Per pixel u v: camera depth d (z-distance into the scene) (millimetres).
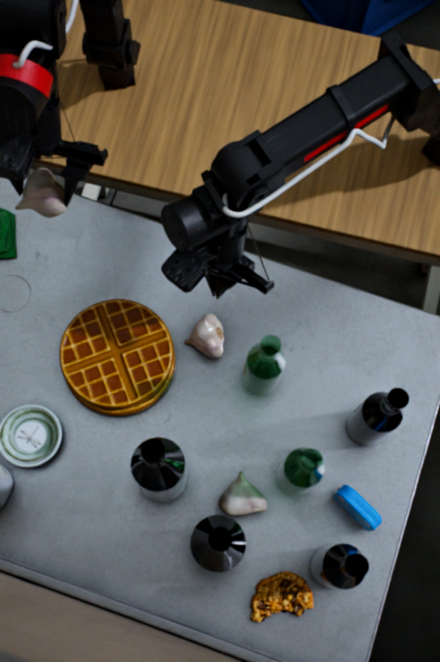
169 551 1239
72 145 1037
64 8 929
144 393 1267
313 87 1451
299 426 1297
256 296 1356
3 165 953
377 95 999
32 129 997
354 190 1399
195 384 1311
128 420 1292
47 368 1312
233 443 1287
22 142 963
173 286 1357
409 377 1324
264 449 1285
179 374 1315
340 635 1213
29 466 1246
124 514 1252
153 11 1485
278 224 1412
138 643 894
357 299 1359
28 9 895
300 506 1263
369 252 2332
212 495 1264
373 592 1231
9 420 1271
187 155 1408
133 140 1413
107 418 1292
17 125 928
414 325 1349
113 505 1256
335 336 1340
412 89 1011
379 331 1344
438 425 2198
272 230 2342
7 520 1246
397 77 1002
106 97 1435
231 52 1466
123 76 1406
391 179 1406
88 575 1227
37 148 1018
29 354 1318
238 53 1466
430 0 2547
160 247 1375
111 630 926
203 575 1231
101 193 2319
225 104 1437
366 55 1472
